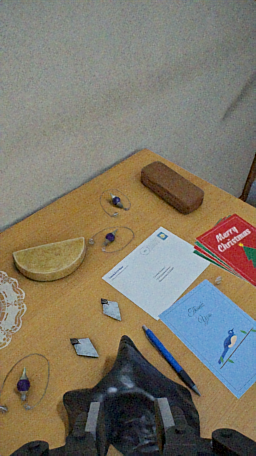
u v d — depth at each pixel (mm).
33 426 507
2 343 588
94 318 623
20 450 148
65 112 743
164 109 992
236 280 684
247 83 1274
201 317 626
